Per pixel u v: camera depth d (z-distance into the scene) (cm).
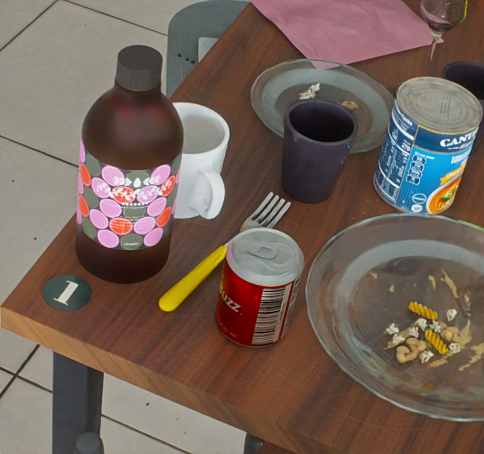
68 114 238.2
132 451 179.3
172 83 201.3
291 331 102.0
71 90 244.3
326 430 94.5
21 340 192.5
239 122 122.8
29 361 189.4
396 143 112.1
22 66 248.3
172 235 108.8
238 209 112.7
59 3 268.4
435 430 96.0
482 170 122.8
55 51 253.9
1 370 187.1
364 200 116.4
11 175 222.1
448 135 108.5
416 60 136.5
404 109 110.1
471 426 96.8
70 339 98.2
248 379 97.3
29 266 205.2
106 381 188.8
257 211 112.3
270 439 96.1
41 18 262.8
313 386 97.7
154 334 99.5
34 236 210.9
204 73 128.5
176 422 184.7
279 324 98.3
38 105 239.1
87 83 246.8
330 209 114.6
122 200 95.6
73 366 106.6
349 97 129.0
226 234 109.9
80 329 98.7
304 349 100.7
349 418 95.7
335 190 116.9
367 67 133.9
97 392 112.0
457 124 109.7
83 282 102.7
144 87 90.7
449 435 95.8
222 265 106.8
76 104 241.0
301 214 113.5
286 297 96.0
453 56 138.4
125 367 97.6
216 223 110.9
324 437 93.9
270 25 137.5
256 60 131.7
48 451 176.9
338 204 115.4
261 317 96.7
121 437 181.0
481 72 122.2
